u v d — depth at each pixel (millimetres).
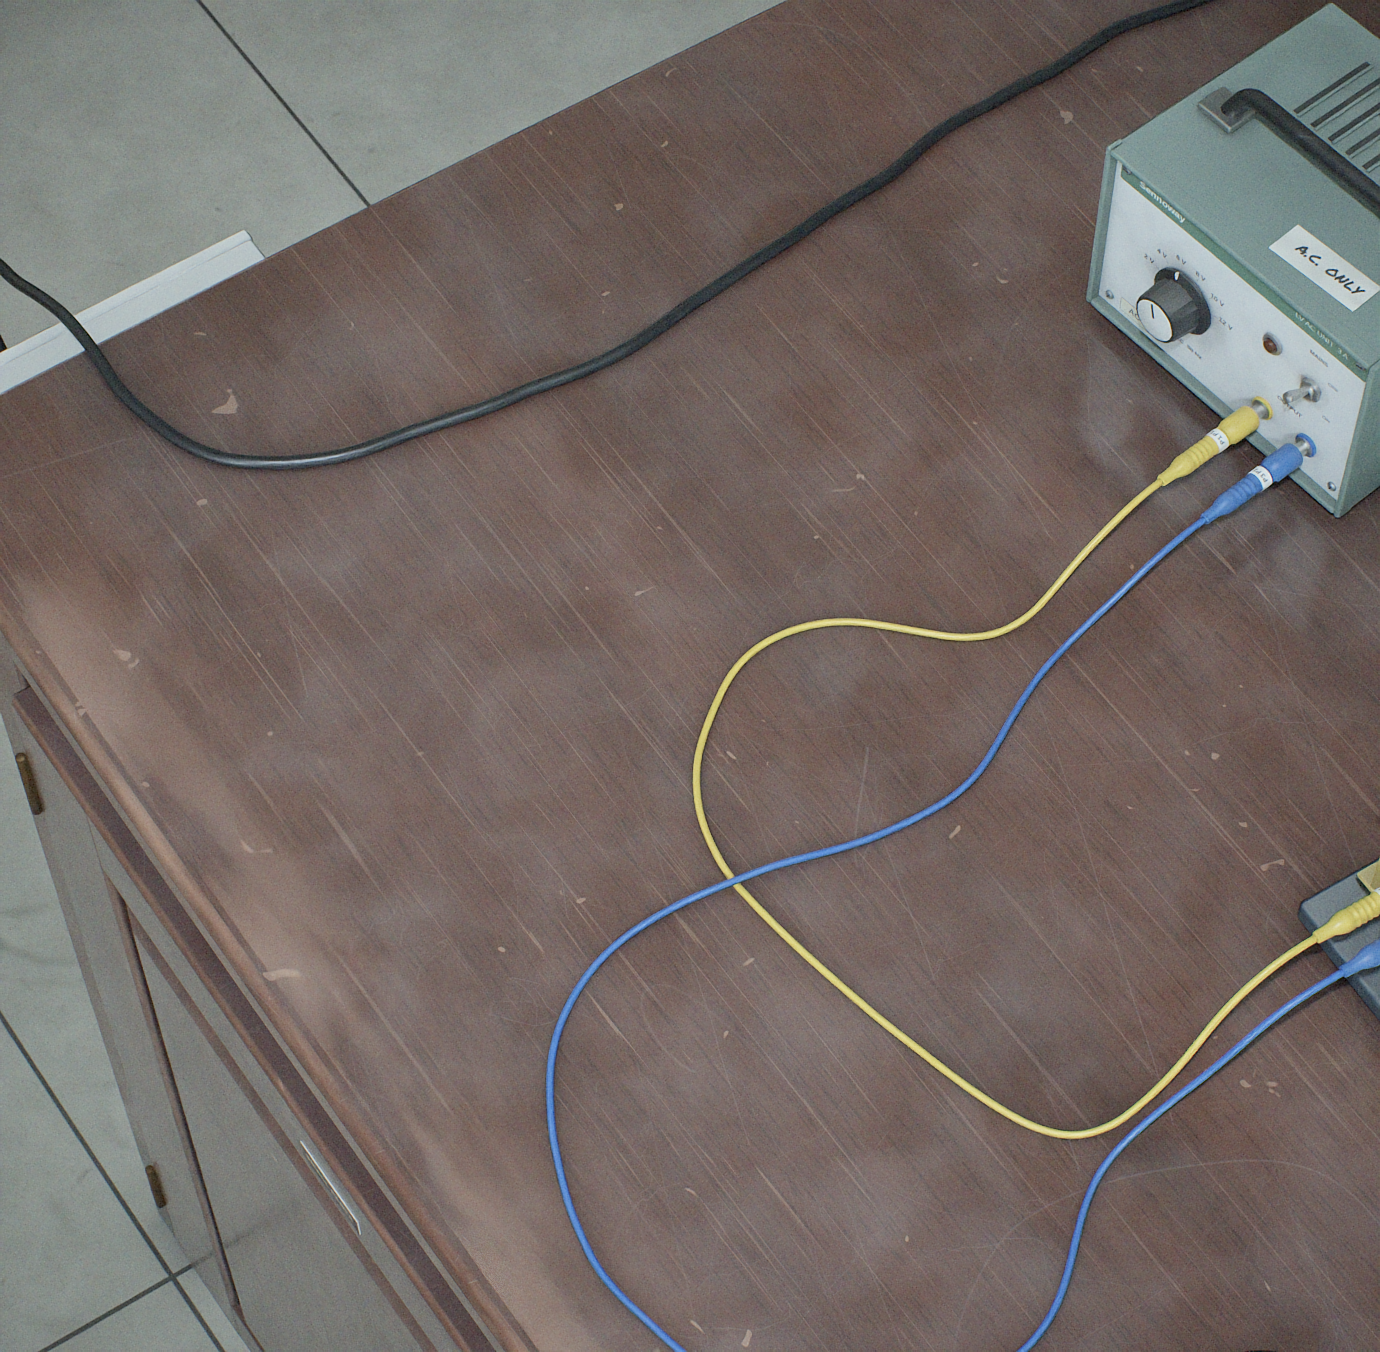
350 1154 1648
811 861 1589
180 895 1593
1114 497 1694
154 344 1744
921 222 1784
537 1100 1527
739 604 1662
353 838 1596
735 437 1713
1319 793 1607
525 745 1621
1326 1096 1526
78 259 2913
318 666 1644
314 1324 1964
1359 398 1613
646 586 1667
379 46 3037
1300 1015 1547
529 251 1774
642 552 1678
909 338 1745
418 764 1616
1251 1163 1509
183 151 2975
